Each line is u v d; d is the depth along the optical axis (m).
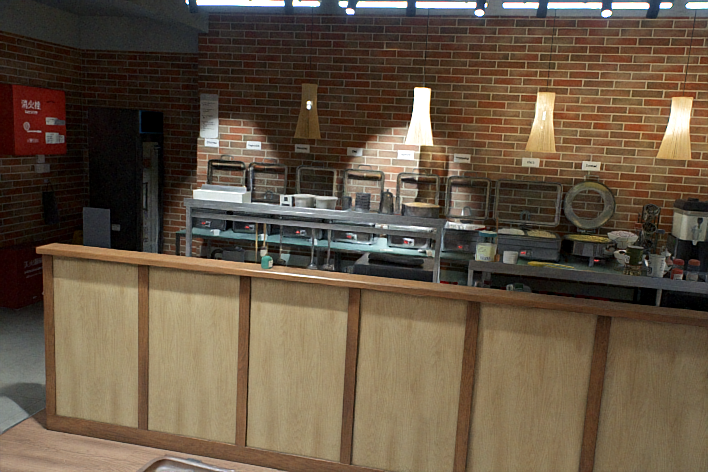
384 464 3.114
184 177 6.463
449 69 5.356
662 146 4.598
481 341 2.907
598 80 5.107
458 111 5.392
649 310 2.729
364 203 3.116
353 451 3.142
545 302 2.773
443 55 5.349
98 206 6.117
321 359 3.104
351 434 3.117
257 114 5.805
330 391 3.120
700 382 2.719
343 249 5.093
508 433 2.946
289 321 3.111
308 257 5.891
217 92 5.860
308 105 5.143
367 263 3.194
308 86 5.080
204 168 6.009
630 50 5.021
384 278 3.049
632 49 5.016
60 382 3.478
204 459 3.304
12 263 5.569
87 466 3.186
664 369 2.743
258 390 3.210
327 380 3.114
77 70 6.474
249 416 3.245
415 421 3.042
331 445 3.164
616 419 2.823
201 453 3.330
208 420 3.304
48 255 3.355
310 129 5.122
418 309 2.952
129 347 3.344
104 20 6.391
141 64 6.376
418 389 3.013
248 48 5.727
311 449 3.193
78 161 6.613
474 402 2.960
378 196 5.666
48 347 3.446
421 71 5.410
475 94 5.339
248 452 3.265
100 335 3.373
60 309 3.405
